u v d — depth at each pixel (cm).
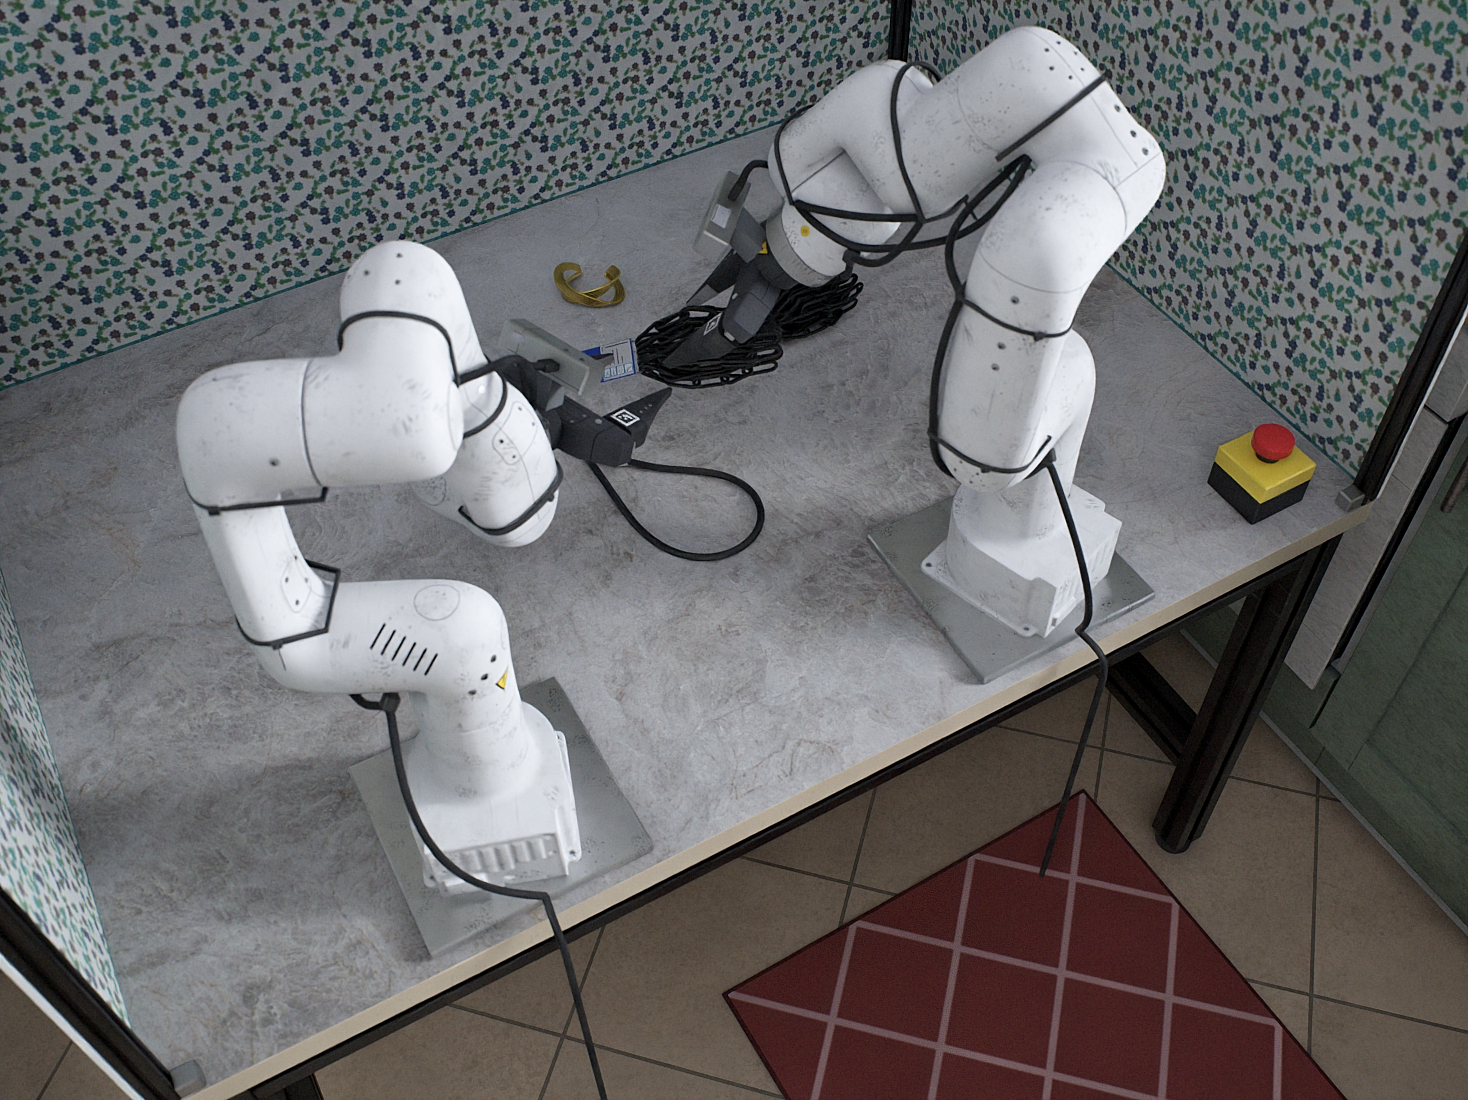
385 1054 181.3
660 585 137.4
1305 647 179.1
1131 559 138.4
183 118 146.5
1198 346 157.9
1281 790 203.5
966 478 112.2
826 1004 184.0
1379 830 197.1
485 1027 183.4
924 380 155.1
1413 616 165.6
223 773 124.6
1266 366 149.5
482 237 172.8
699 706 128.3
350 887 117.4
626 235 172.5
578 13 161.3
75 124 141.3
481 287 166.7
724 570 138.4
